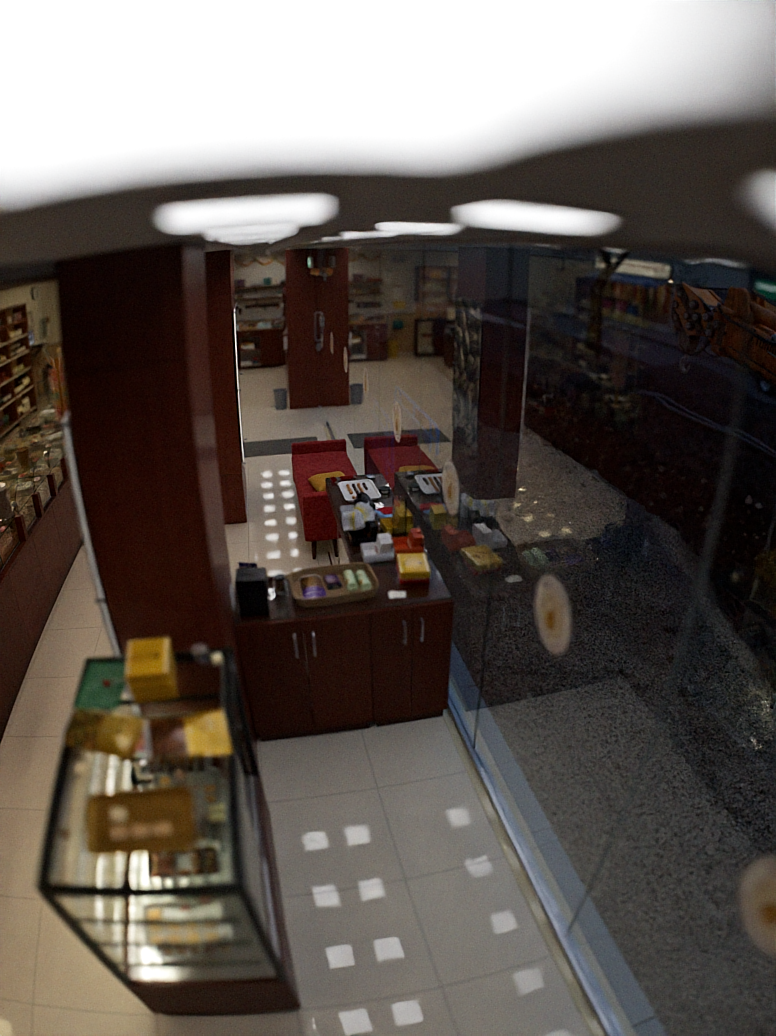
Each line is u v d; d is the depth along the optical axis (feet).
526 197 1.904
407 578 10.575
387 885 7.815
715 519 4.073
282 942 5.744
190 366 6.304
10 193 0.933
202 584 7.250
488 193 1.860
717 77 0.420
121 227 2.500
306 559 17.070
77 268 5.369
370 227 4.712
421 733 10.970
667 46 0.339
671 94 0.513
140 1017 5.129
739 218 1.555
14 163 0.636
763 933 3.193
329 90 0.563
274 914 5.990
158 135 0.688
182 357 6.117
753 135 0.595
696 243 3.320
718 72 0.406
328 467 18.939
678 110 0.570
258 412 31.369
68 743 5.248
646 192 1.387
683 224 2.157
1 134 0.475
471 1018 5.699
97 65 0.361
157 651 6.447
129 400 6.127
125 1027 4.911
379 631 10.112
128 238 3.574
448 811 9.221
